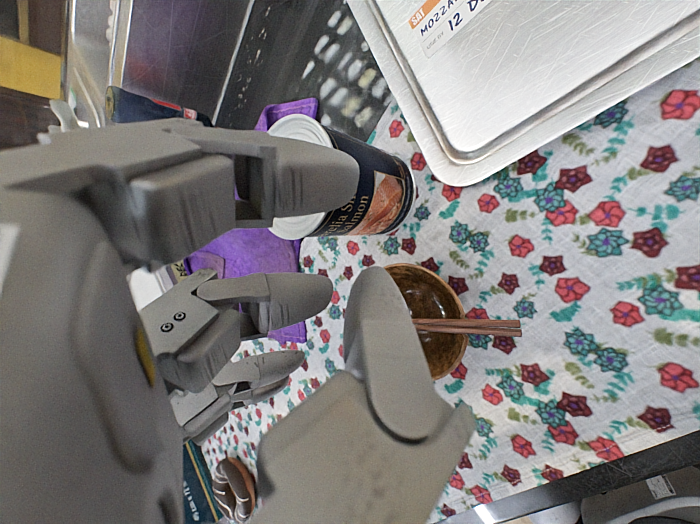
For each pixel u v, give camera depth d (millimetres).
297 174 83
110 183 55
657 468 180
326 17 316
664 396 175
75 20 500
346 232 226
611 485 195
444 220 251
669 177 167
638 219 176
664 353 174
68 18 524
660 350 175
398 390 57
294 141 88
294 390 401
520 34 191
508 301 225
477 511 254
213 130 77
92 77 459
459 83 217
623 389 187
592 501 304
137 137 63
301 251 370
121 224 61
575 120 177
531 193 209
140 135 65
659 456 179
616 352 187
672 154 165
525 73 191
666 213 169
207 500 585
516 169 214
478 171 214
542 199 206
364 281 88
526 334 219
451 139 224
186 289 104
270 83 383
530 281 214
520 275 218
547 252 206
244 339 120
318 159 86
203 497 585
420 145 240
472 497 255
